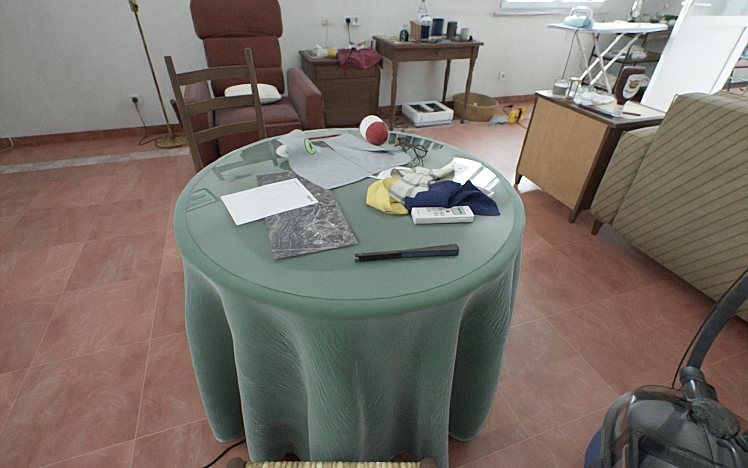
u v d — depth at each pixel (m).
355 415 0.749
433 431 0.883
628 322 1.606
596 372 1.400
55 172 2.584
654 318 1.629
